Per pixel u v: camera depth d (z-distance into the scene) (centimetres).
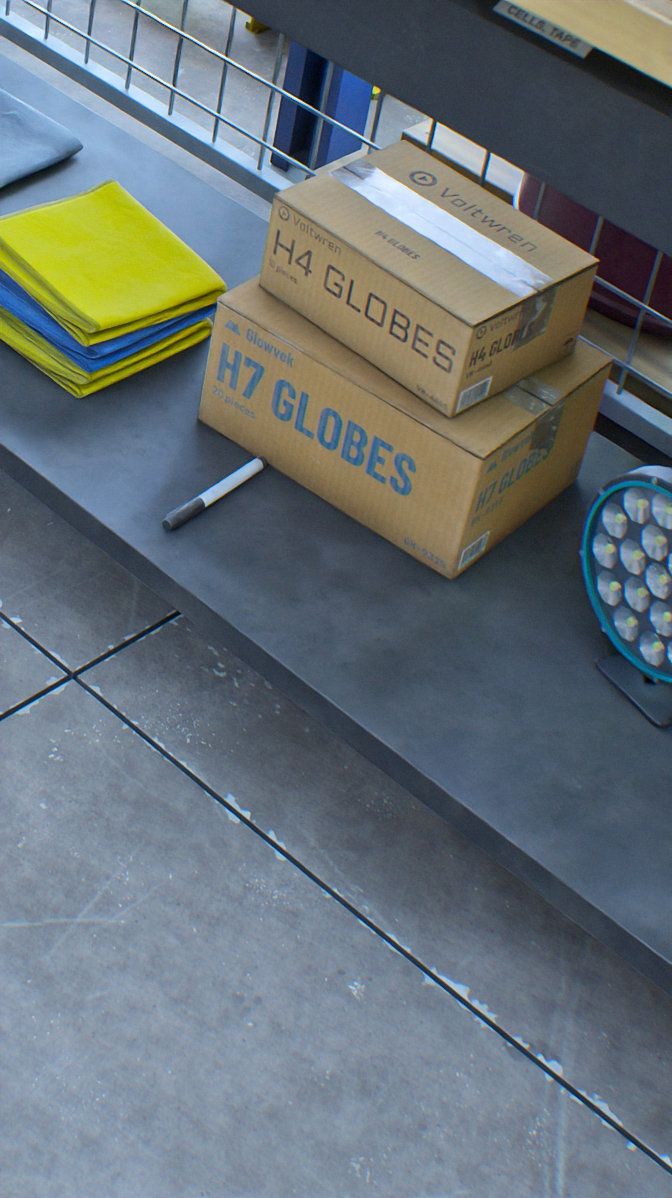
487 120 142.6
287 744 197.5
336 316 190.9
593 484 201.0
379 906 182.4
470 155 261.9
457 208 193.2
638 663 172.9
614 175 136.1
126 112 265.9
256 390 196.5
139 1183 157.7
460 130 144.7
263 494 195.5
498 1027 172.6
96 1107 163.1
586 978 177.3
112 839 186.2
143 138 285.4
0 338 209.5
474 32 141.0
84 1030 169.1
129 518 191.1
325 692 175.2
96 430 201.0
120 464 197.2
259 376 195.6
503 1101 166.3
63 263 209.0
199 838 187.2
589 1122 165.1
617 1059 170.4
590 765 170.7
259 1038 169.9
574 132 137.4
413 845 188.5
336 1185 158.8
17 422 200.9
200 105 256.4
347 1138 162.5
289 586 185.6
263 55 307.9
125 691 201.4
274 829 188.8
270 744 197.3
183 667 204.7
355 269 187.1
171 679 203.3
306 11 151.9
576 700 176.8
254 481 196.9
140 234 215.1
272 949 177.6
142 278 209.4
